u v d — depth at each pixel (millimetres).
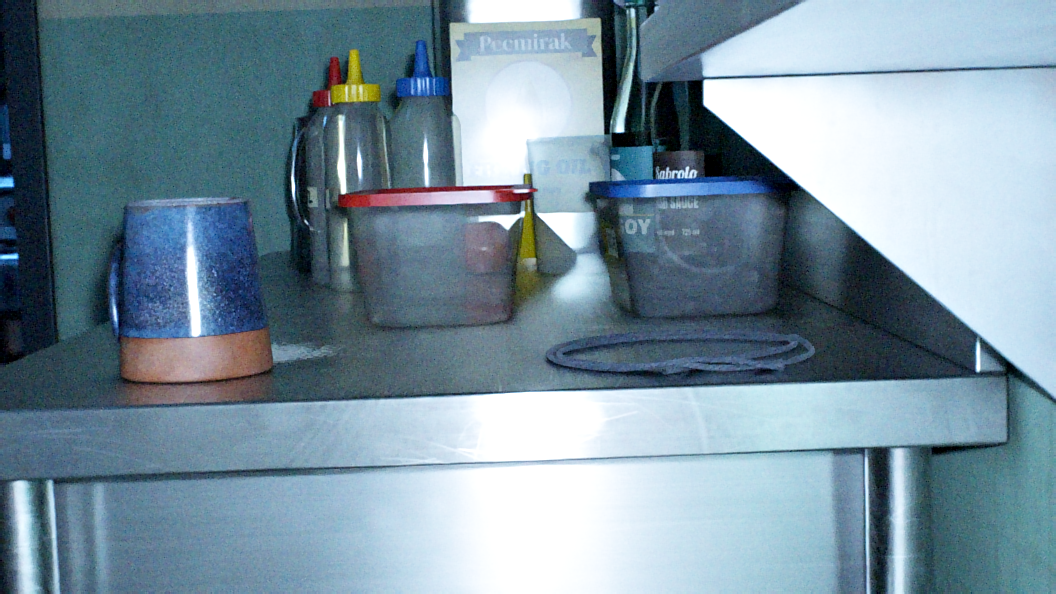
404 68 2267
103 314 2294
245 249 937
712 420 842
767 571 947
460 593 946
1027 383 827
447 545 943
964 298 732
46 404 851
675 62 598
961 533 960
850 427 843
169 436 838
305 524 941
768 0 386
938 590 1017
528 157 1927
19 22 2241
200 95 2267
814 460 941
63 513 938
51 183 2275
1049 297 732
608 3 1919
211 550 941
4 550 870
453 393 841
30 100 2252
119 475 840
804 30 437
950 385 842
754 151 1698
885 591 884
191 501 938
